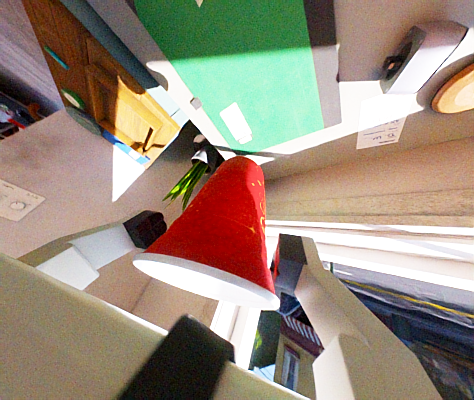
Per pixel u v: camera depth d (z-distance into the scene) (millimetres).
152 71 366
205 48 278
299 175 547
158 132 497
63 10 298
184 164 1050
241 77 296
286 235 57
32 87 1898
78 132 662
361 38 207
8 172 521
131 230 70
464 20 170
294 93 286
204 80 329
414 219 252
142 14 270
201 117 431
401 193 299
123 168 776
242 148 463
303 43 226
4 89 2240
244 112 358
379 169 369
